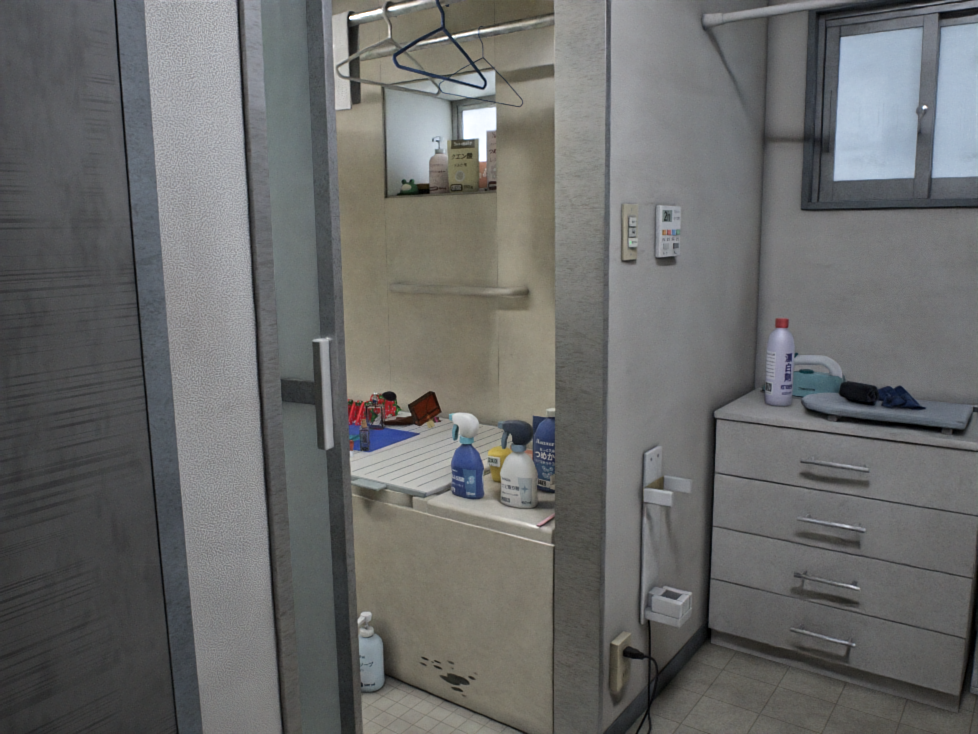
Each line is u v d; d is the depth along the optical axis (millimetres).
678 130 1910
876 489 2016
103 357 742
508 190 2597
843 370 2409
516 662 1941
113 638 773
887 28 2243
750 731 1951
